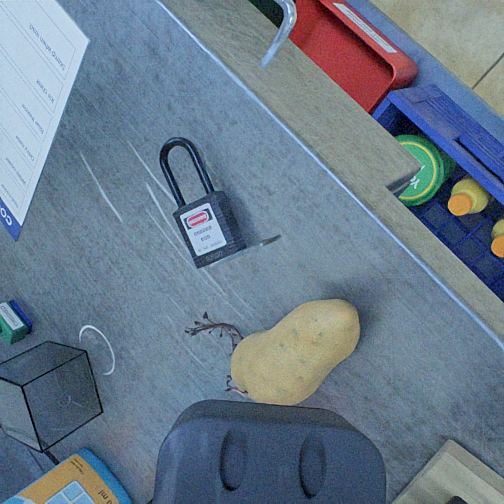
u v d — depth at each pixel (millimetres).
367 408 332
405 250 283
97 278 478
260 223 339
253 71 330
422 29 1047
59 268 515
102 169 423
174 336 434
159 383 470
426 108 741
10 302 597
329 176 297
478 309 274
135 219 417
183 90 343
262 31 420
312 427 103
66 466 574
